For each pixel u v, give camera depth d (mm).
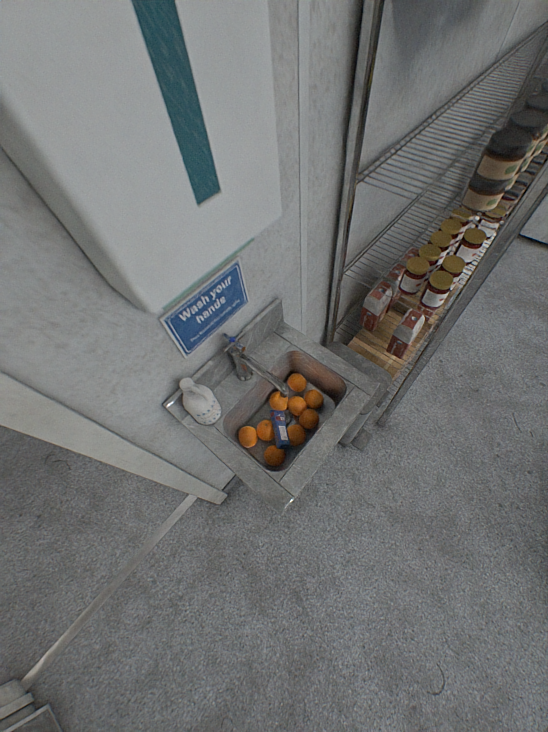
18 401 408
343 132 664
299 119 542
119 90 236
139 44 231
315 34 475
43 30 191
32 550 1414
